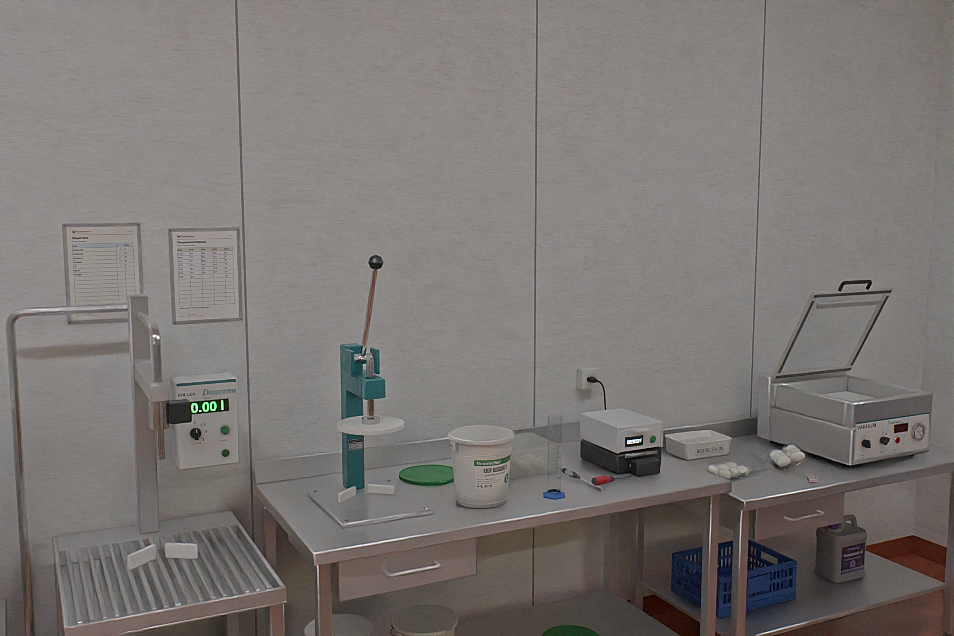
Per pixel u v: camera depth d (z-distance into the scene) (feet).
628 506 10.145
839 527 13.250
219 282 10.509
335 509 9.649
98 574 9.135
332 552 8.673
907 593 12.759
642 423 11.118
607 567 12.857
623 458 11.022
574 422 12.502
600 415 11.529
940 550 15.788
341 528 9.234
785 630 11.753
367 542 8.858
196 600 8.542
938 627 13.490
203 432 9.651
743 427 13.838
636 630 11.669
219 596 8.628
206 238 10.392
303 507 9.863
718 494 10.874
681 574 12.588
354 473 10.271
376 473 11.083
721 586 11.901
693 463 12.438
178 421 8.675
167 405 8.639
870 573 13.440
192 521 10.209
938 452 12.972
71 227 9.771
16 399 9.282
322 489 10.313
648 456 11.184
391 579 9.076
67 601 8.522
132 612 7.977
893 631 13.366
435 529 9.205
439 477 10.817
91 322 9.962
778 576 12.376
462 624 11.835
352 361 9.733
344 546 8.756
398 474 11.043
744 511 11.085
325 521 9.435
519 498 10.157
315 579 8.839
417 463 11.501
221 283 10.520
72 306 9.437
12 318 9.183
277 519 9.772
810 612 12.174
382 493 10.145
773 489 11.324
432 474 10.935
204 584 8.551
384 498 10.003
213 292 10.492
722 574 13.135
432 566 9.125
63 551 9.362
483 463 9.703
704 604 11.046
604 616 12.060
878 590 12.857
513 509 9.797
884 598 12.600
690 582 12.442
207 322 10.501
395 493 10.172
